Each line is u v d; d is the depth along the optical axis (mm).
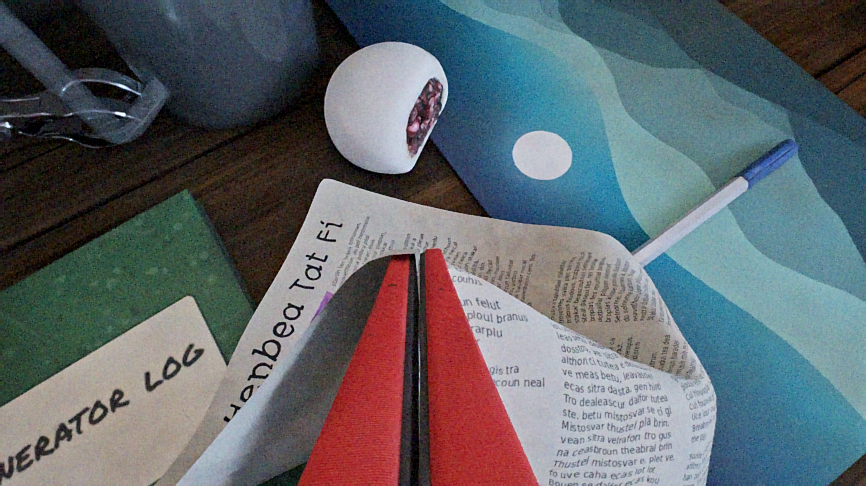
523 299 234
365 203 272
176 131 304
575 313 215
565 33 320
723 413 219
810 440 213
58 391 222
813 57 310
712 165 274
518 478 54
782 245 252
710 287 244
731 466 210
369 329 83
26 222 281
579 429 131
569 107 294
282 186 284
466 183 275
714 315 238
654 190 268
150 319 235
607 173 274
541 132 288
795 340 231
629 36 317
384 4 338
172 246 252
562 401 128
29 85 326
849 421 215
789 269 246
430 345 78
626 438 136
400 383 71
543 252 247
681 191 267
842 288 241
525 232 257
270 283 259
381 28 328
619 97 296
